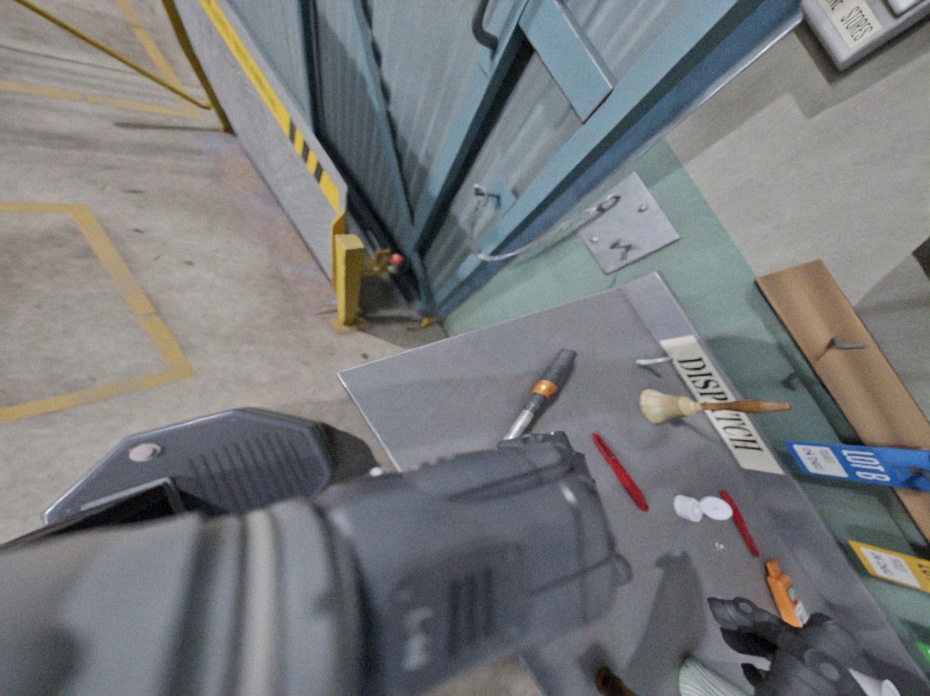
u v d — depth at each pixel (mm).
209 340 869
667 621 321
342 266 626
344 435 965
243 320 930
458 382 289
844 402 373
